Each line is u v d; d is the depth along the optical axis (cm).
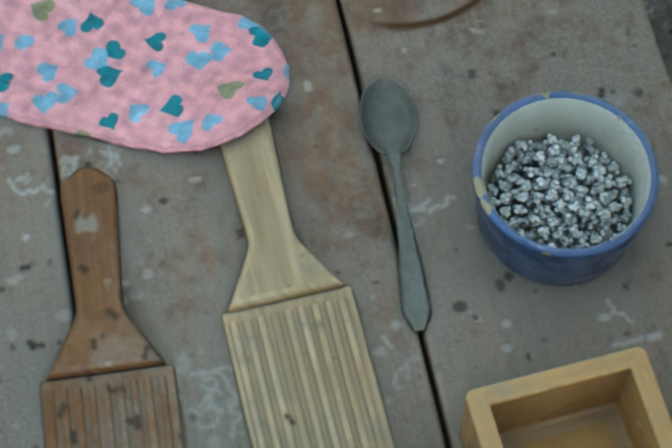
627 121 85.6
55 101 90.2
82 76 91.0
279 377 82.7
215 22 92.8
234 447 81.5
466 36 93.3
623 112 85.8
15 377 83.0
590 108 86.4
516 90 91.7
